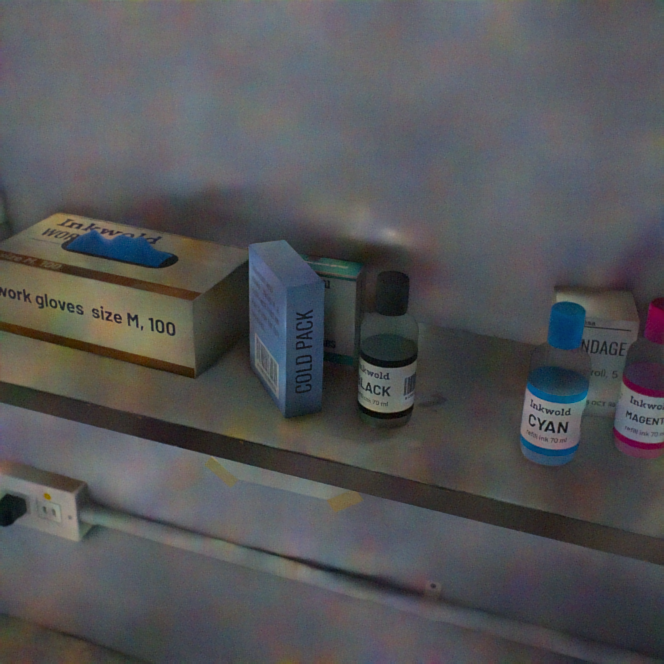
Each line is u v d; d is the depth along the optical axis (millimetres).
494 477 716
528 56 796
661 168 796
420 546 1042
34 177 1020
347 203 907
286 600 1144
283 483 1071
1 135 1013
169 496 1141
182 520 1149
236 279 857
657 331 699
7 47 966
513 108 818
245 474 1084
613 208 823
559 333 688
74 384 814
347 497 1047
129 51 921
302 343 751
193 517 1141
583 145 810
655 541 660
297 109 886
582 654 999
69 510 1169
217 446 761
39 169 1013
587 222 836
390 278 725
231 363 851
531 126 819
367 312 947
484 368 855
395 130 862
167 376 829
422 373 845
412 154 866
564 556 984
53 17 934
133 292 813
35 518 1197
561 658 1039
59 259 859
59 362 845
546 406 704
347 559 1085
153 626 1246
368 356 741
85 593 1266
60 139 989
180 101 924
